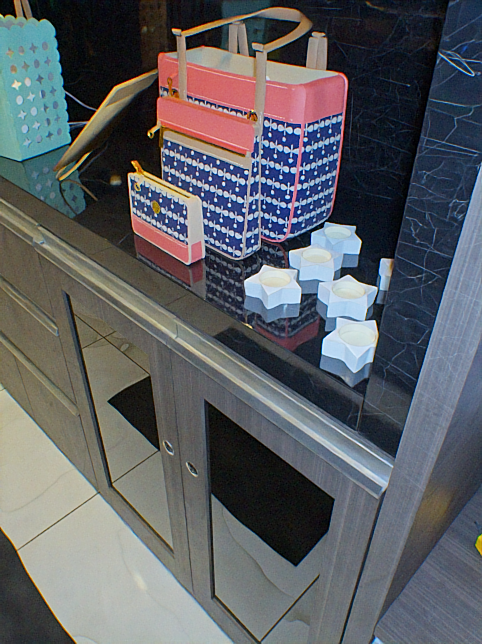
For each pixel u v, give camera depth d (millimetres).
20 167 1039
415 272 427
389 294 456
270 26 915
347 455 598
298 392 613
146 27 1143
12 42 950
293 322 636
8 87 973
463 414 477
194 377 752
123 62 1253
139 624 1261
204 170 726
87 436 1293
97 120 824
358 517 607
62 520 1481
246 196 692
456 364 419
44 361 1282
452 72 342
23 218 1015
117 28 1215
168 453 951
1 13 1573
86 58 1356
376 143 864
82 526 1466
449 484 604
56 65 1043
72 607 1292
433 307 429
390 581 616
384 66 799
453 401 437
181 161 754
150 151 1115
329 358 583
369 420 545
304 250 731
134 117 1312
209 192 734
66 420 1373
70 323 1039
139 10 1136
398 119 819
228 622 1120
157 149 1125
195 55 872
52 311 1079
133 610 1287
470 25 323
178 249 741
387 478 565
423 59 754
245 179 680
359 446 568
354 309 636
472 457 643
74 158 919
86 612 1283
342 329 594
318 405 596
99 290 854
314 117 685
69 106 1389
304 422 632
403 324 459
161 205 731
